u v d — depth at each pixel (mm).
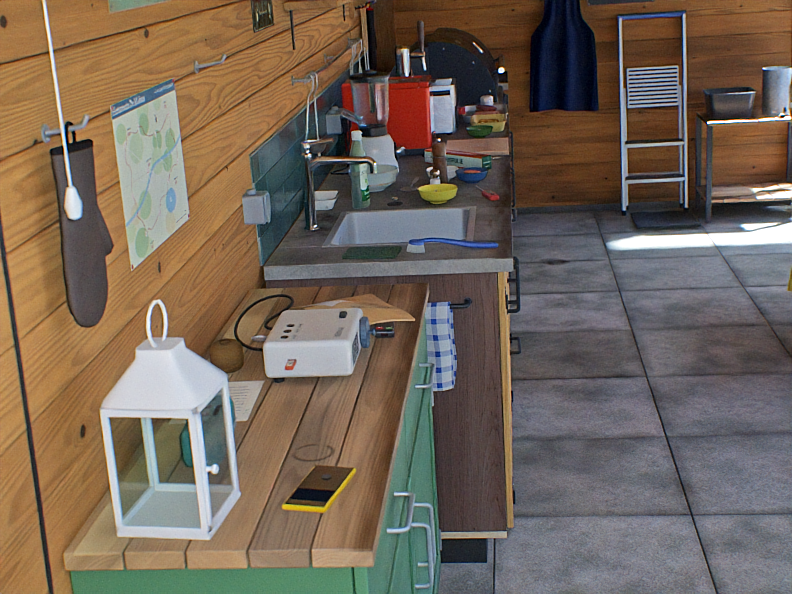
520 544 3576
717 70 7372
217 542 1796
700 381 4745
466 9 7400
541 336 5388
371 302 2898
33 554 1701
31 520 1704
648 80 7344
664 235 6977
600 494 3858
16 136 1691
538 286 6143
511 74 7489
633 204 7652
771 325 5337
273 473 2018
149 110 2312
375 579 1869
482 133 5024
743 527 3595
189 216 2564
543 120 7554
